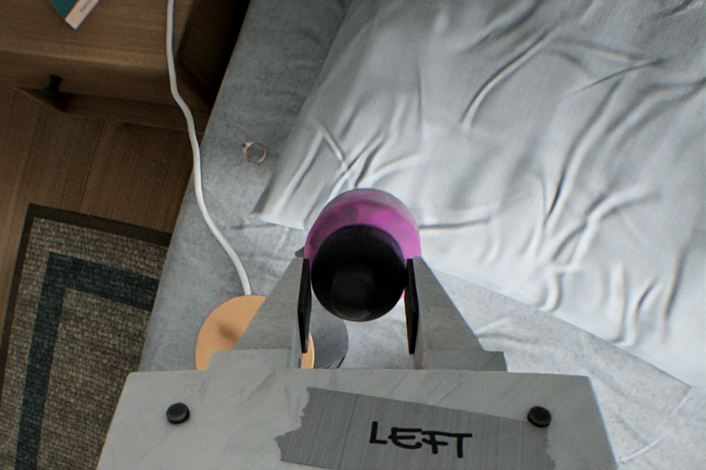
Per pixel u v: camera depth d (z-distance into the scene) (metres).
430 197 0.319
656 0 0.229
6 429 1.220
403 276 0.187
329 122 0.321
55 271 1.074
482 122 0.282
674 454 0.420
